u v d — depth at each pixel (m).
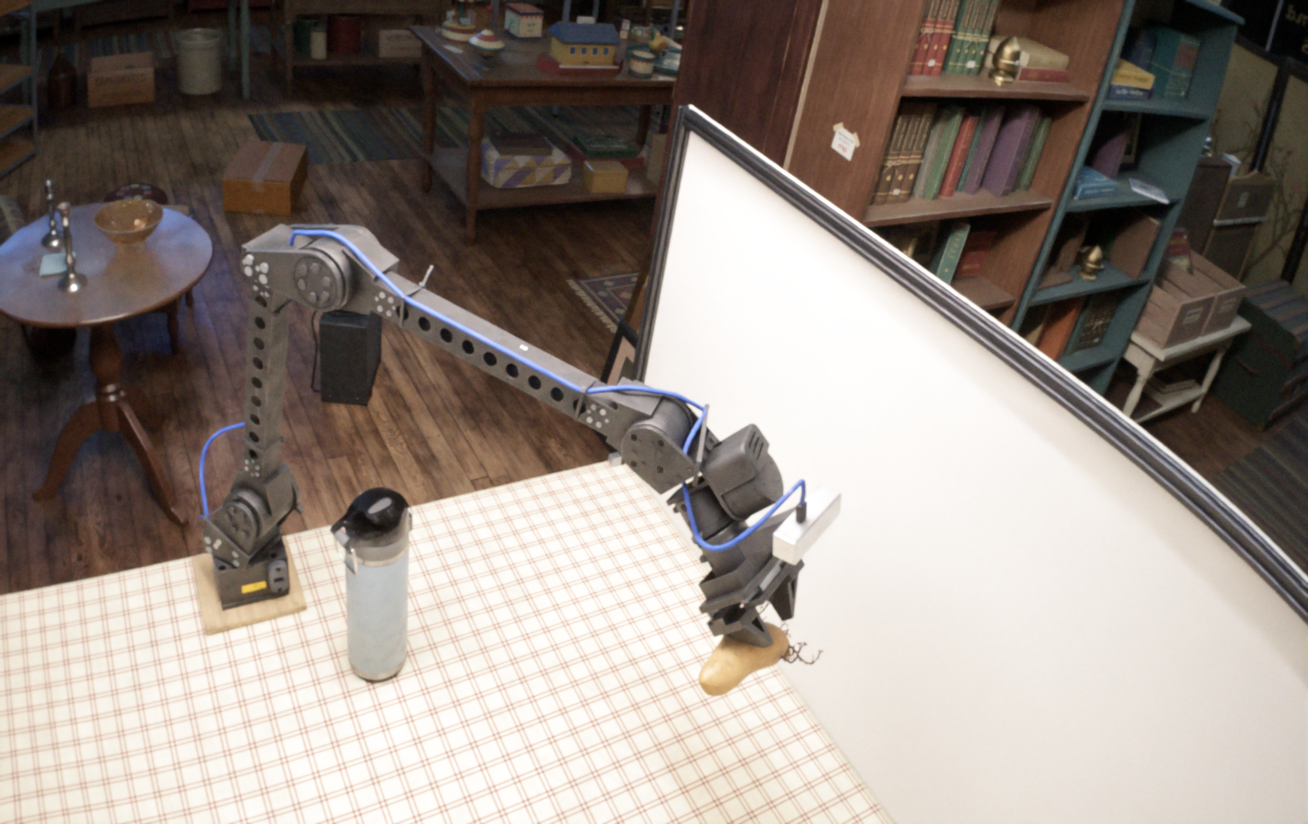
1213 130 4.064
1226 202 4.287
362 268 0.944
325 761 1.099
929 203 2.498
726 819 1.136
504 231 4.475
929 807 1.111
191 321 3.377
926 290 0.982
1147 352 3.605
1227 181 4.159
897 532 1.099
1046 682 0.934
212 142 4.726
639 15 7.078
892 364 1.068
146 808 0.986
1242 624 0.727
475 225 4.470
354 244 0.956
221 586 1.215
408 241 4.205
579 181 4.631
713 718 1.257
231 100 5.257
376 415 3.126
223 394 3.067
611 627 1.355
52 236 2.283
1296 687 0.674
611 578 1.436
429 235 4.293
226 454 2.832
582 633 1.336
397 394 3.244
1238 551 0.710
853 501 1.159
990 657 0.998
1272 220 4.967
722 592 0.920
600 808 1.118
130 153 4.469
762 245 1.249
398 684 1.209
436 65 4.217
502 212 4.650
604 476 1.637
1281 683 0.688
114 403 2.471
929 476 1.041
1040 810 0.956
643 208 5.031
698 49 2.730
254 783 1.053
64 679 1.091
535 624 1.334
